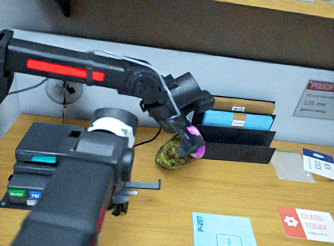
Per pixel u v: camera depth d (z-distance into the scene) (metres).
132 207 0.757
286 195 0.876
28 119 1.013
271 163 0.997
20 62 0.511
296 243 0.735
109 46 0.910
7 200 0.716
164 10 0.870
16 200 0.701
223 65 0.951
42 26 0.889
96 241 0.251
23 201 0.704
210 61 0.943
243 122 0.948
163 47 0.931
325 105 1.041
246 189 0.873
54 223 0.232
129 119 0.425
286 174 0.959
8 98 1.021
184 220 0.746
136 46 0.912
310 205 0.855
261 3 0.627
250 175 0.929
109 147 0.327
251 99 0.982
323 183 0.947
